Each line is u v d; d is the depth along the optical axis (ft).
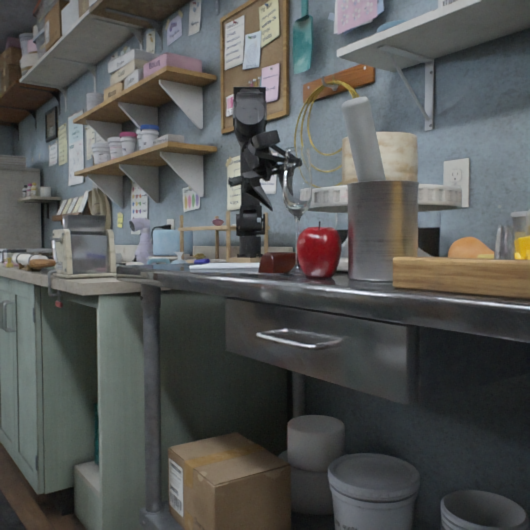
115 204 10.147
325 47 5.470
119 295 4.860
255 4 6.346
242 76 6.610
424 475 4.661
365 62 4.514
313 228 3.016
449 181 4.343
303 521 4.443
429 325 2.066
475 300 1.919
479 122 4.138
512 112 3.927
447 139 4.368
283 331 2.901
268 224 6.339
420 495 4.703
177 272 3.737
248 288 3.037
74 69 11.006
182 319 5.238
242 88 4.661
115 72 8.329
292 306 2.737
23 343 6.792
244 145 3.866
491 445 4.149
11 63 12.510
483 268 1.993
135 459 5.008
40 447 6.356
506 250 1.983
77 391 6.575
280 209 6.147
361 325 2.441
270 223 6.307
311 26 5.399
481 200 4.145
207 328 5.405
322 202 3.350
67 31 9.135
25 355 6.726
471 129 4.194
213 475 4.006
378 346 2.364
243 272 3.524
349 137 2.686
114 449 4.887
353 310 2.387
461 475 4.369
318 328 2.675
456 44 4.110
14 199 13.732
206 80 7.139
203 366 5.394
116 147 8.669
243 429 5.705
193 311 5.305
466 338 2.465
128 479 4.976
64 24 9.251
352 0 4.990
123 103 8.245
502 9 3.496
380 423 5.044
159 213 8.658
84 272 5.293
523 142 3.869
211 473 4.040
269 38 6.134
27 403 6.710
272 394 5.913
